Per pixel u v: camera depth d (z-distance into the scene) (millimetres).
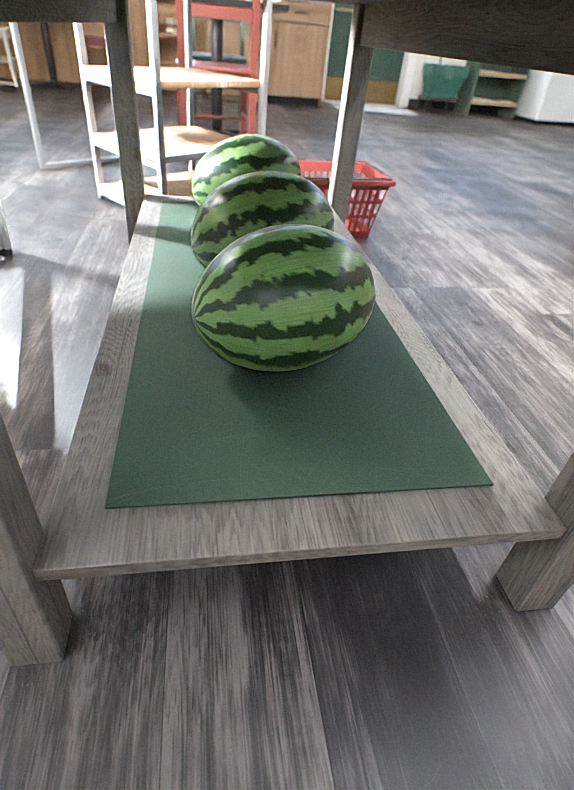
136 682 554
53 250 1529
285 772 498
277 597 651
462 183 2739
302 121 4184
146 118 3679
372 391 743
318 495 569
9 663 560
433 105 5758
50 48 4531
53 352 1074
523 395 1082
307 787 489
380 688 569
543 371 1171
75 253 1523
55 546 491
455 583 689
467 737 536
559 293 1567
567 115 5412
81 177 2228
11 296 1266
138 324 858
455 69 5262
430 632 628
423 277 1587
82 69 1708
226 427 650
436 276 1602
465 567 711
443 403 739
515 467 637
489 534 546
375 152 3291
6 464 414
